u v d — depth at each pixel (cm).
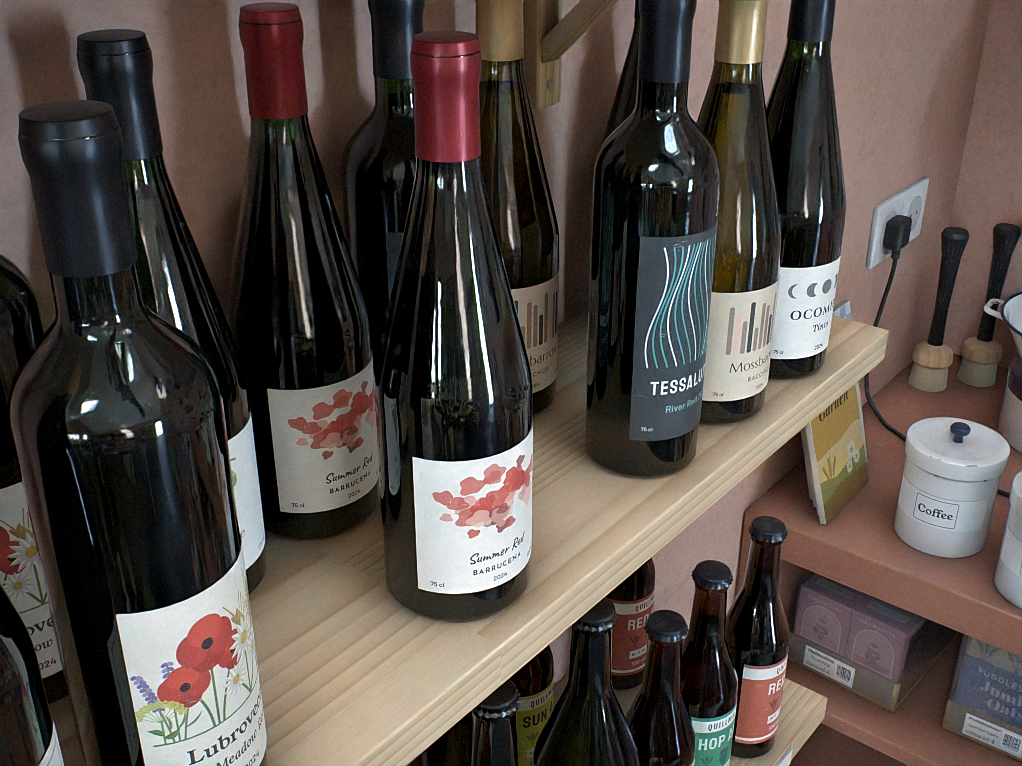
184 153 61.9
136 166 59.8
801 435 140.0
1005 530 125.0
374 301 70.1
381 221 67.1
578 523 69.7
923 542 132.2
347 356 64.1
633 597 108.6
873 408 160.3
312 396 63.4
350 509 69.3
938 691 148.5
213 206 64.5
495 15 70.3
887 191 148.2
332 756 52.9
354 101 70.6
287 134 67.2
